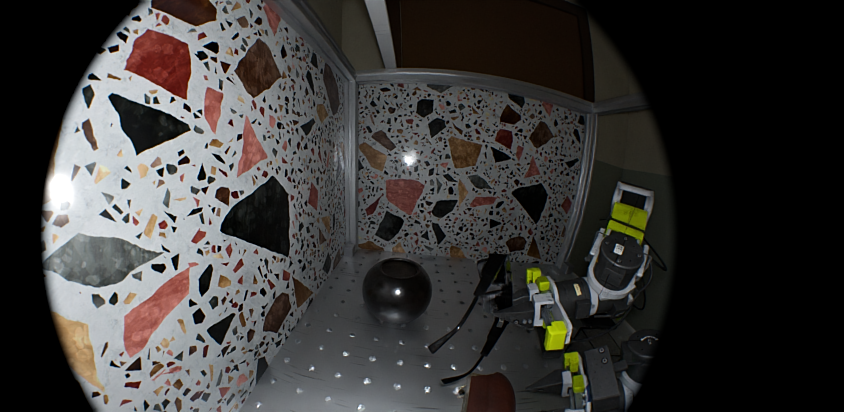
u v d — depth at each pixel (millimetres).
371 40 668
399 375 298
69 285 54
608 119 475
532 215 585
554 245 592
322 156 477
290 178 352
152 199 122
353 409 241
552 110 438
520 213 596
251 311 268
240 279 246
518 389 231
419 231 715
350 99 577
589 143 404
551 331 155
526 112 473
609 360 103
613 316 135
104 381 63
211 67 145
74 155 52
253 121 234
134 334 101
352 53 709
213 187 191
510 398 209
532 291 229
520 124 494
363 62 717
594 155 407
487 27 516
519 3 412
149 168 115
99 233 78
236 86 188
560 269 575
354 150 629
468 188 619
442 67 647
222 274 214
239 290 244
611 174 558
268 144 276
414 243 736
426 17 566
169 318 139
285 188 340
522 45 502
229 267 226
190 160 156
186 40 105
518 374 258
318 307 471
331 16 548
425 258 713
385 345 364
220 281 211
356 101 578
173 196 143
